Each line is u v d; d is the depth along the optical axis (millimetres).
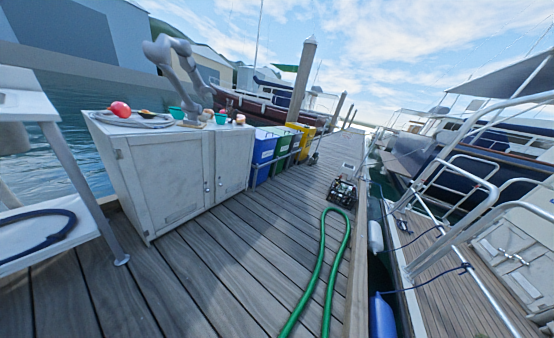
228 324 699
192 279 830
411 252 1360
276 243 1154
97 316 662
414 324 852
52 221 697
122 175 665
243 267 953
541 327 966
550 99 1200
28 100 513
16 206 723
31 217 694
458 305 1004
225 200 1485
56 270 748
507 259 1255
